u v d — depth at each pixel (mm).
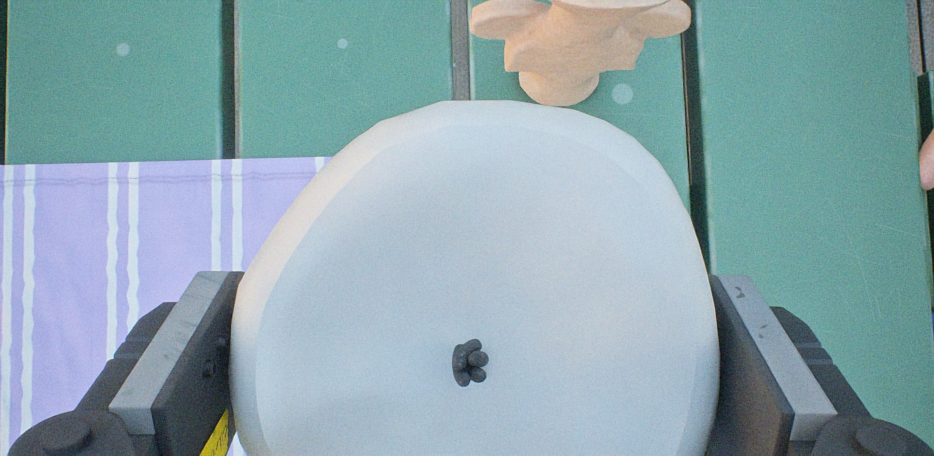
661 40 503
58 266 487
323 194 109
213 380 113
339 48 501
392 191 105
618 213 103
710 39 503
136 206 490
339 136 496
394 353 114
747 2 505
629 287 106
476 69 500
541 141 103
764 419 99
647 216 104
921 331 488
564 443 111
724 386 115
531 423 112
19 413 479
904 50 503
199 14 502
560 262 107
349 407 112
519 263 109
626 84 500
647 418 111
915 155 498
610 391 112
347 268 110
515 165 104
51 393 480
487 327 113
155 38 500
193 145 495
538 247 107
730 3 505
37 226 489
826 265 491
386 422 114
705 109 500
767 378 100
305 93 498
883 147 498
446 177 104
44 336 483
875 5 506
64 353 482
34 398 480
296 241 109
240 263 488
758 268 491
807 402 95
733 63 502
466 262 111
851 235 493
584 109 499
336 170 109
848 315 489
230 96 518
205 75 499
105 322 484
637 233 104
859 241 493
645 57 502
